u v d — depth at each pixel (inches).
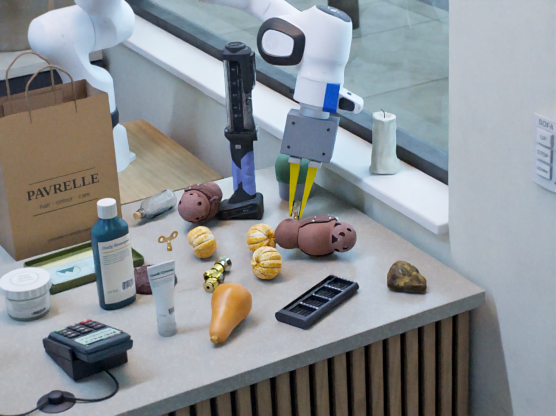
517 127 78.91
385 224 96.31
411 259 89.98
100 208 83.13
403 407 88.07
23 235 92.72
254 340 80.94
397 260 89.96
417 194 92.96
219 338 80.23
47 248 94.09
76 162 92.93
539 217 79.15
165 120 131.26
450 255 89.30
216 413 79.84
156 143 122.92
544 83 75.54
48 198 92.74
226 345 80.57
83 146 92.81
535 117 76.58
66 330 79.57
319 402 83.40
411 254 90.68
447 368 88.07
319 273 88.81
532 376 84.01
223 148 119.84
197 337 81.68
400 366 85.97
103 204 83.09
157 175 115.62
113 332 77.26
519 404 86.17
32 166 91.22
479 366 89.47
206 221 97.68
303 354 79.47
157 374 77.86
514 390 86.30
